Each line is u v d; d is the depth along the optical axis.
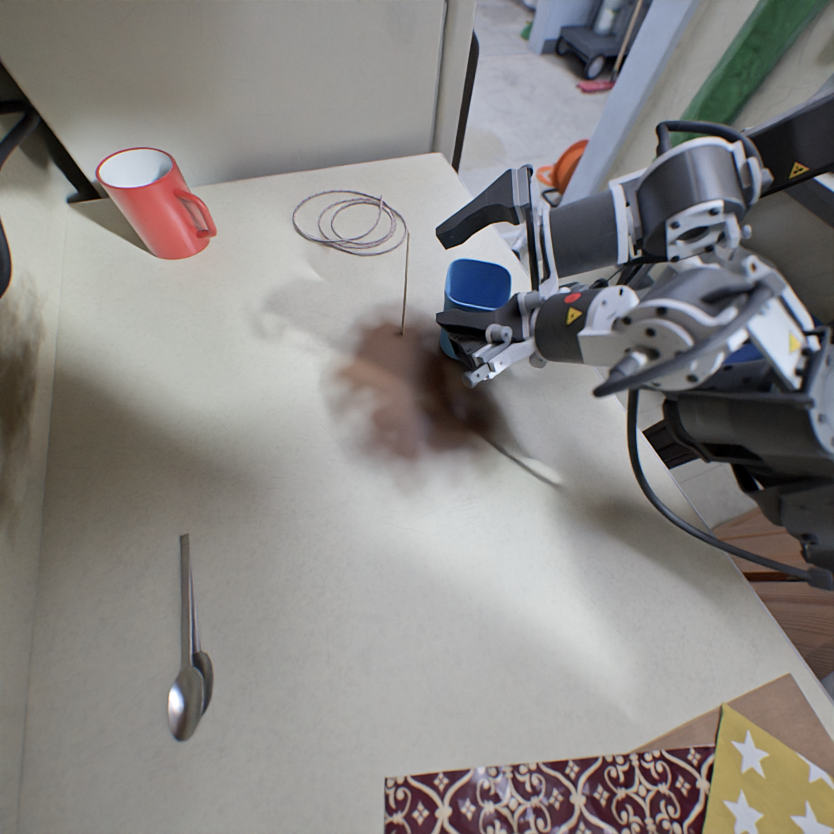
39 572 0.284
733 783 0.252
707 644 0.295
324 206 0.525
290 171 0.584
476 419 0.378
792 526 0.238
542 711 0.266
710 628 0.301
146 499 0.316
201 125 0.493
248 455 0.341
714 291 0.177
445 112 0.594
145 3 0.387
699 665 0.287
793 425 0.189
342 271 0.465
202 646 0.270
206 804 0.231
